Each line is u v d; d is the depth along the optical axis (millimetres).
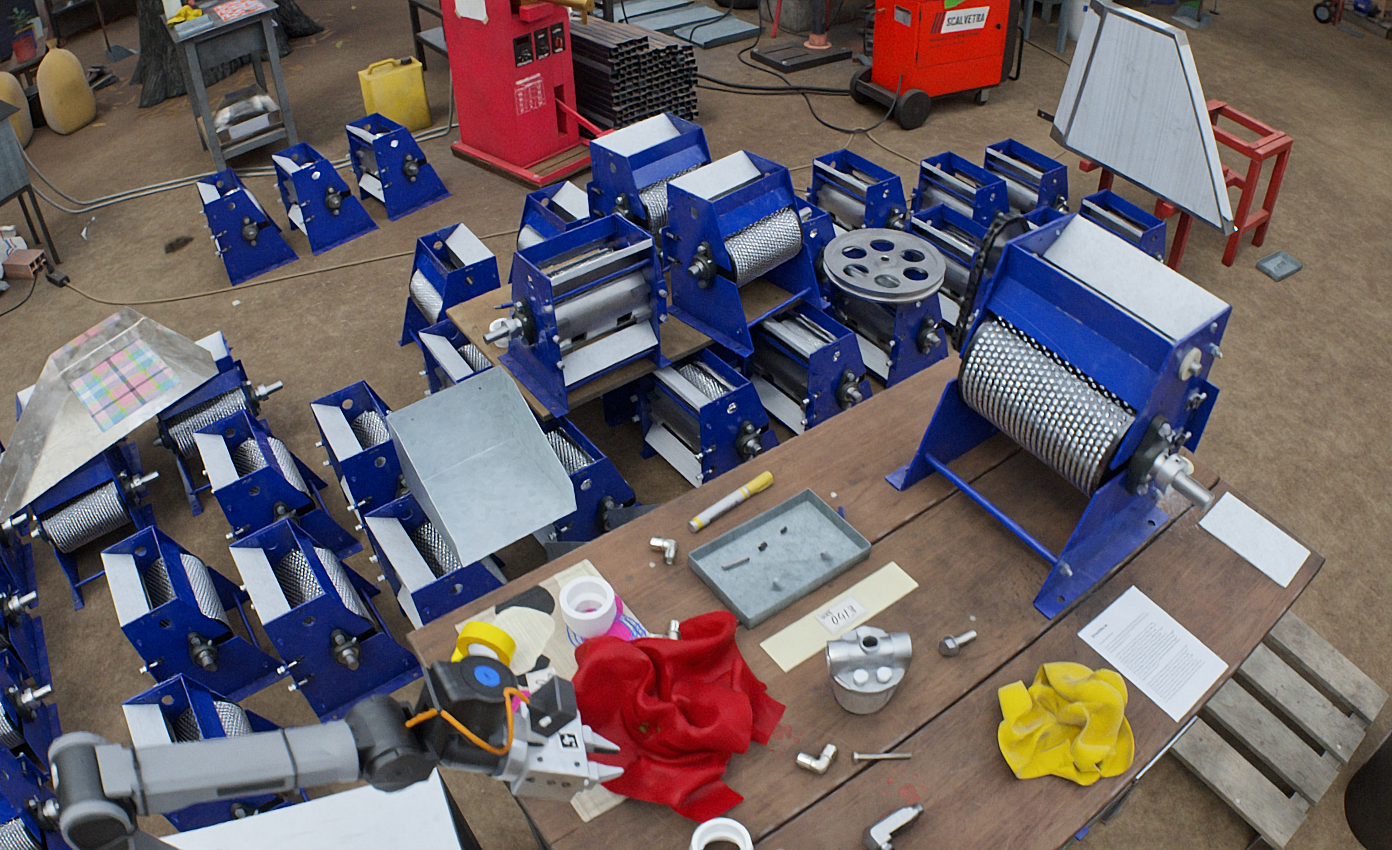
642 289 2138
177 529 2443
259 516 2161
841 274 2549
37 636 2138
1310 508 2384
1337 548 2265
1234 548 1218
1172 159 2832
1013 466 1362
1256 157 3004
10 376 3031
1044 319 1128
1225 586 1174
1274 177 3238
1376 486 2432
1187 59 2627
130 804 632
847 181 3061
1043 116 3398
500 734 834
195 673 1941
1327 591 2159
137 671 2081
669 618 1182
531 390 2239
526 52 3517
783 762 1028
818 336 2560
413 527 2086
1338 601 2130
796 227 2337
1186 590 1174
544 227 2976
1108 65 2876
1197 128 2690
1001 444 1397
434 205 3738
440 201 3761
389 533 1973
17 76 5113
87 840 591
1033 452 1180
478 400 2028
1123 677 1082
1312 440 2594
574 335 2102
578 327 2096
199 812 1532
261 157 4258
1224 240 3487
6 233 3865
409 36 5493
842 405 2542
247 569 1886
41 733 1842
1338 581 2179
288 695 2052
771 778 1013
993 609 1173
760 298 2500
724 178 2308
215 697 1752
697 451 2426
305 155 3516
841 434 1422
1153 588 1181
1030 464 1364
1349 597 2136
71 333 3216
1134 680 1076
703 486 1350
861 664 1016
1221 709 1809
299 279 3376
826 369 2427
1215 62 5218
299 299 3273
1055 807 961
